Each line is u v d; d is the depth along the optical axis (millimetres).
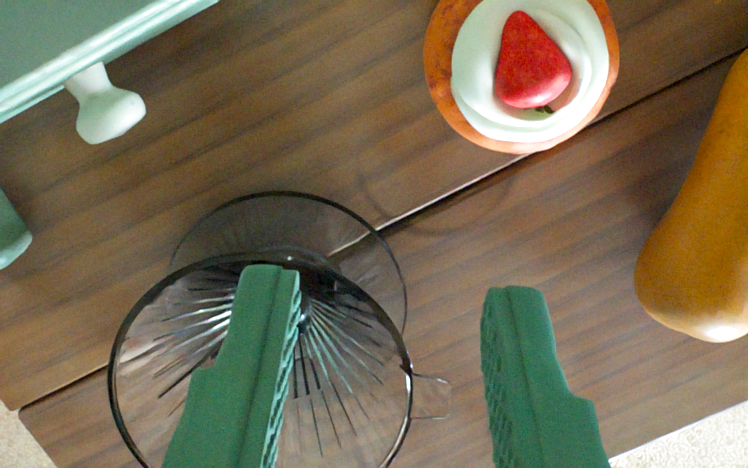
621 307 407
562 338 412
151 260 397
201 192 386
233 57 365
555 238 394
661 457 1467
